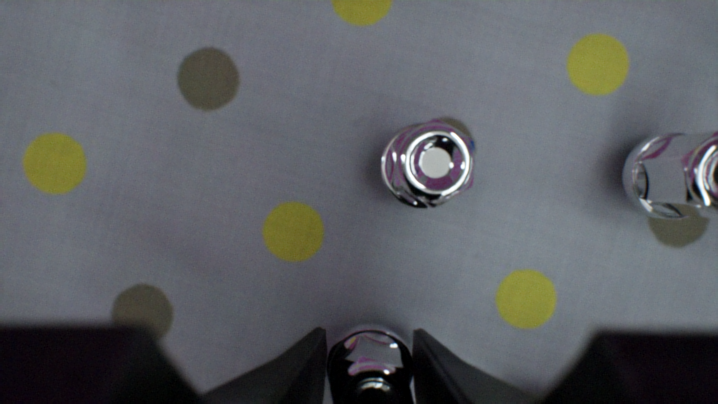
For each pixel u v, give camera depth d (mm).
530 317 157
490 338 157
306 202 155
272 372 98
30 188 154
